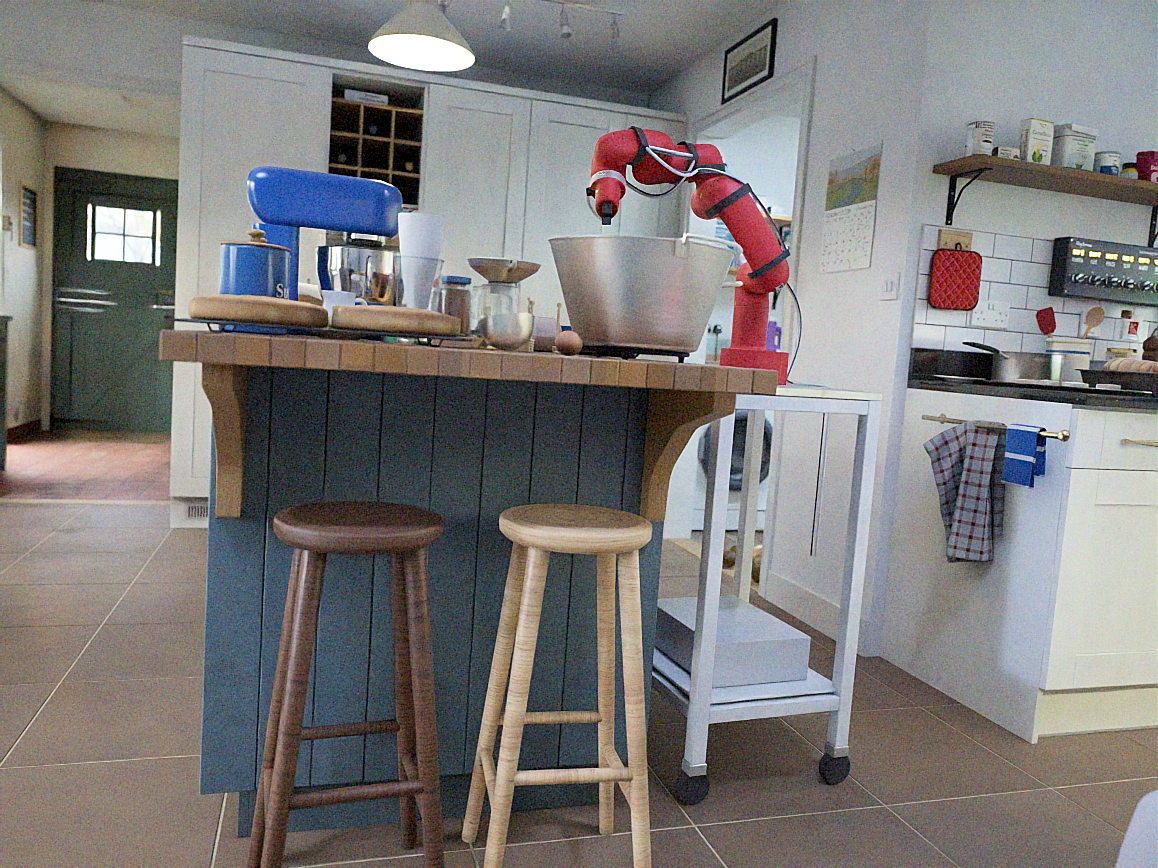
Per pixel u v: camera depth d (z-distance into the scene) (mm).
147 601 2859
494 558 1615
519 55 4383
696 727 1774
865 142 2918
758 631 1957
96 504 4276
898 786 1942
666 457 1608
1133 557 2236
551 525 1376
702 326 1425
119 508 4221
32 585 2942
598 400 1642
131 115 6259
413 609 1304
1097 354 2939
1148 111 2908
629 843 1643
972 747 2173
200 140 3725
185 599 2906
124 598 2873
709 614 1757
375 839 1598
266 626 1508
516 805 1726
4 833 1539
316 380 1490
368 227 1843
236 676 1502
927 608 2609
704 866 1586
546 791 1742
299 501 1502
